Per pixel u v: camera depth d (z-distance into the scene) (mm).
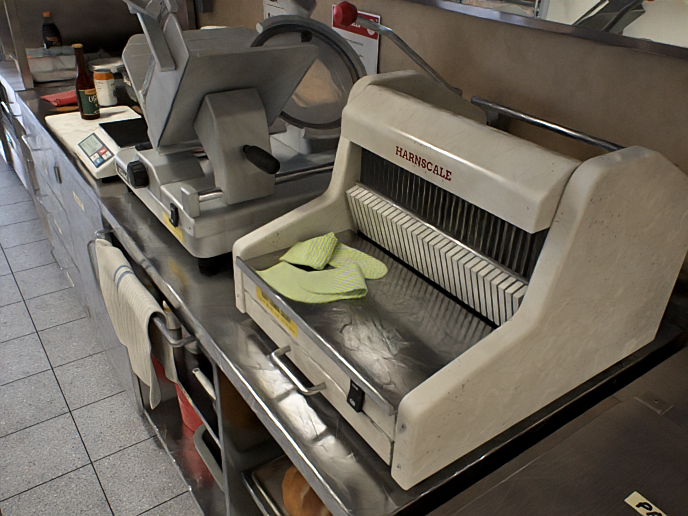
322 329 847
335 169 1063
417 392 707
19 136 2731
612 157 717
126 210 1430
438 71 1464
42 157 2106
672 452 801
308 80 1479
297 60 1135
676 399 939
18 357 2320
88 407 2108
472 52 1360
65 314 2568
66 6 2678
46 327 2486
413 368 782
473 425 773
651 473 769
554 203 718
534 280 753
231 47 1412
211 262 1221
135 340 1327
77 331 2471
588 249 744
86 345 2397
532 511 714
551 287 737
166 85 1107
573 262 737
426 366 787
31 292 2699
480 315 994
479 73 1360
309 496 1128
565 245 716
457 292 910
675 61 1006
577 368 889
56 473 1864
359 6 1644
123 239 1371
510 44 1269
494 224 827
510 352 744
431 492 779
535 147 757
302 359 904
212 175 1309
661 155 750
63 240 2238
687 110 1011
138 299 1227
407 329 854
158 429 1811
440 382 713
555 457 786
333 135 1449
